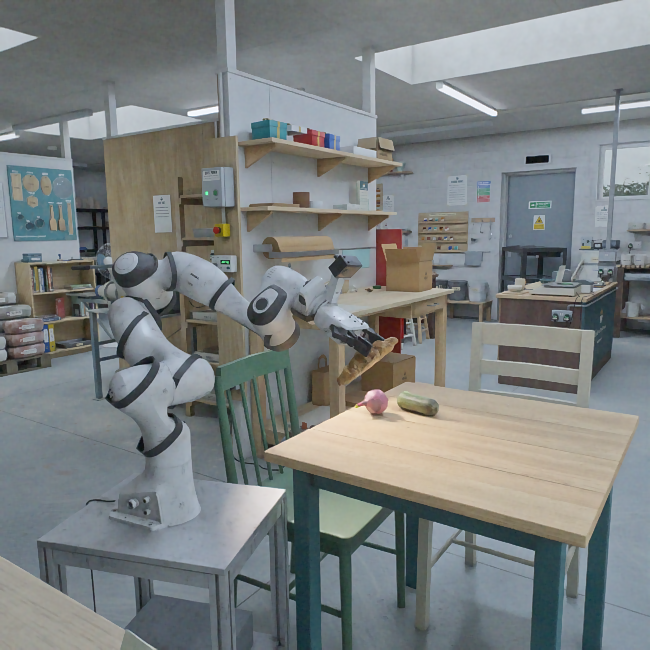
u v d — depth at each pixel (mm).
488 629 1859
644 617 1907
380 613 1945
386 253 3859
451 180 8311
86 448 3494
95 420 4023
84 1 3231
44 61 4326
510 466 1322
